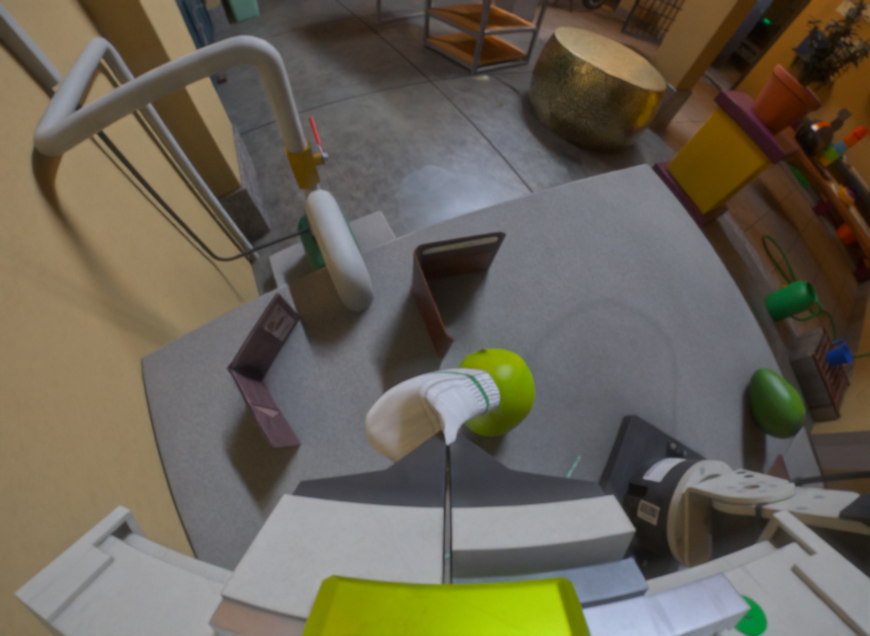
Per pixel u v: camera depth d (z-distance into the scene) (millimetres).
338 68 1321
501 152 1156
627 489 235
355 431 251
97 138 243
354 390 262
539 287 313
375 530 52
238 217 811
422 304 267
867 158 1146
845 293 1281
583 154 1222
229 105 1178
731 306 340
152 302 317
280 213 967
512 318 298
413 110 1210
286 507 56
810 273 1252
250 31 1526
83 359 177
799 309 905
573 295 314
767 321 1043
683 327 317
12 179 123
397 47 1447
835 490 86
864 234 870
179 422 233
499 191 1076
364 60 1365
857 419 682
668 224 374
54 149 144
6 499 77
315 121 1145
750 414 286
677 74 1088
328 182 1026
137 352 258
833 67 403
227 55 182
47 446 117
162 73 164
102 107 150
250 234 900
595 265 331
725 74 2508
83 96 214
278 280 800
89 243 216
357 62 1353
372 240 865
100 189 245
